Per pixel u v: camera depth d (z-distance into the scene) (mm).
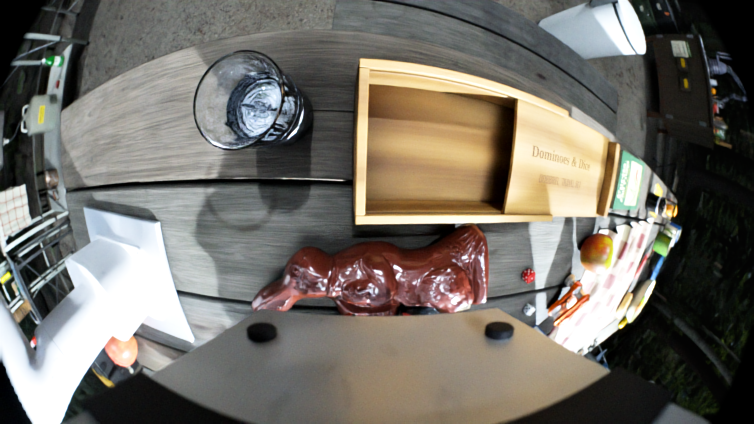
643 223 327
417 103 183
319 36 153
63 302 66
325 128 186
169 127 157
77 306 82
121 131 140
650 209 289
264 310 51
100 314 112
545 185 182
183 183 189
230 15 585
